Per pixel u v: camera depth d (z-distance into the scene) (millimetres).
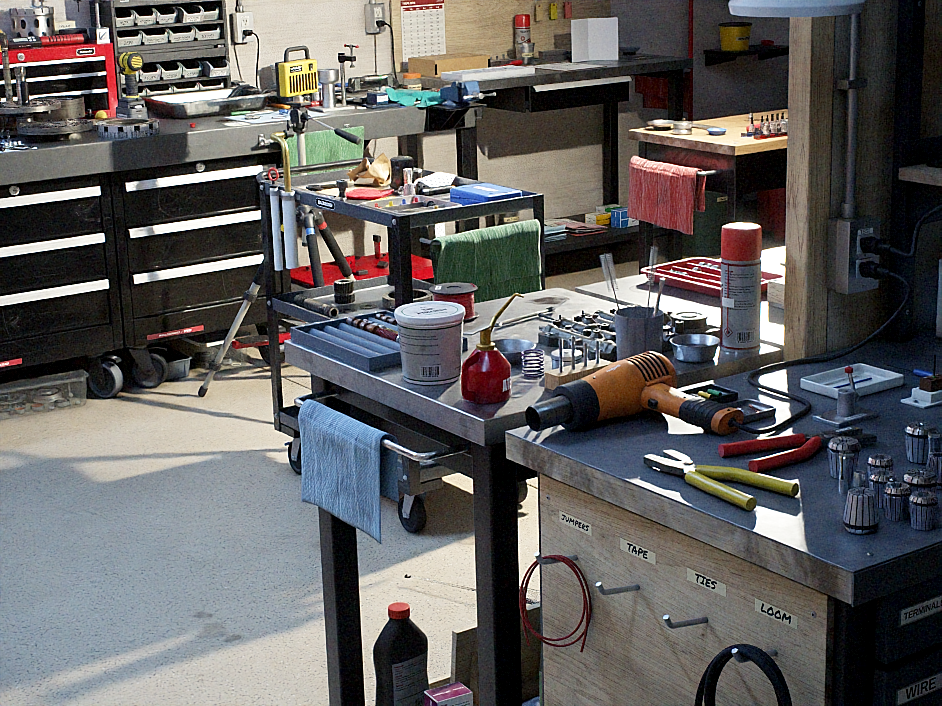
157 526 4574
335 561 2946
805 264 2660
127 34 6324
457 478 4876
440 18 7137
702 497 2093
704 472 2148
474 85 6066
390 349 2748
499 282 4287
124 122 5697
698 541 2091
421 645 3033
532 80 6820
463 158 6348
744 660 1975
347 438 2635
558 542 2339
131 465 5072
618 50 7750
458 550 4346
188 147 5669
